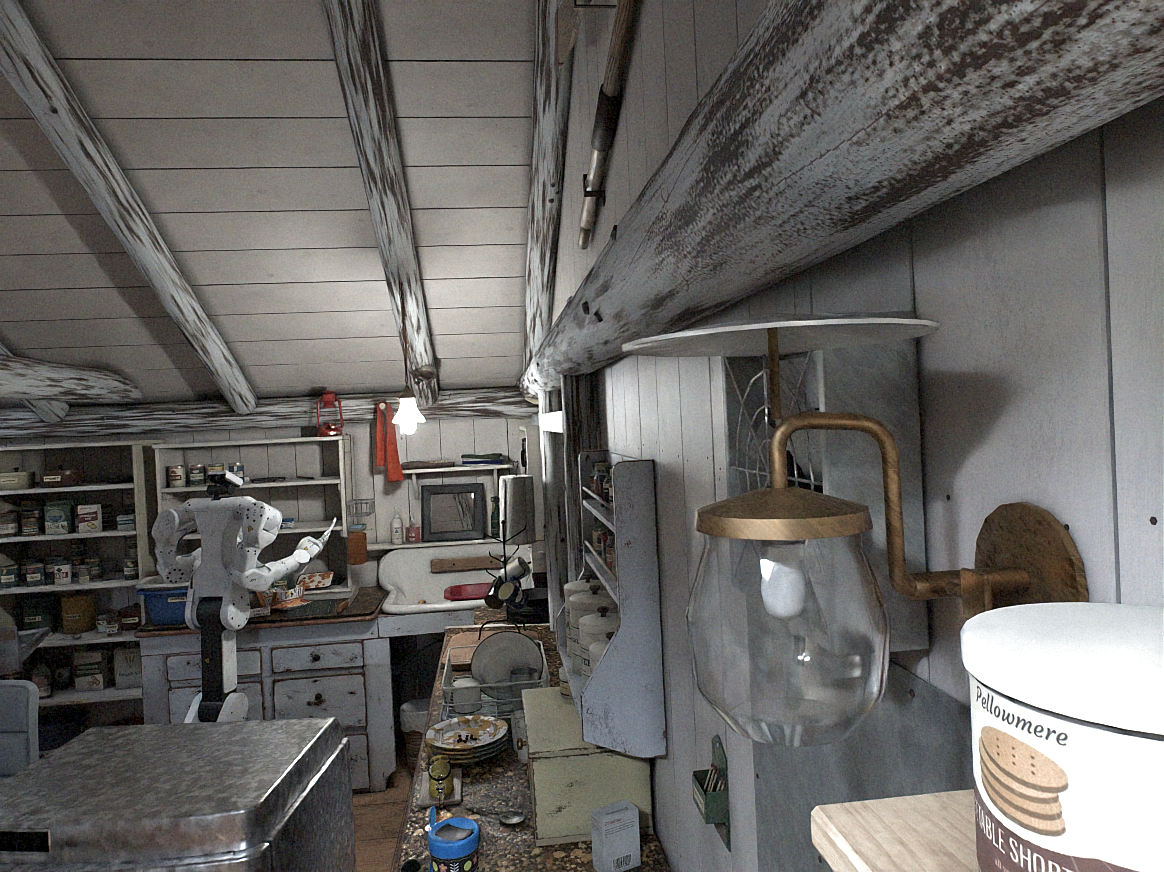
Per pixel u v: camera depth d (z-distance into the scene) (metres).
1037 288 0.437
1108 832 0.235
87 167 2.625
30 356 3.794
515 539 3.177
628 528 1.496
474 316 3.837
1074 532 0.418
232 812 1.718
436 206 3.130
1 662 3.179
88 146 2.572
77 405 4.242
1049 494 0.435
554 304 3.551
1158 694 0.224
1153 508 0.366
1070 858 0.243
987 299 0.481
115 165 2.715
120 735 2.186
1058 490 0.428
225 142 2.748
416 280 3.372
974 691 0.285
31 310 3.480
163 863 1.686
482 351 4.131
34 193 2.876
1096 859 0.237
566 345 1.731
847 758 0.706
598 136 1.755
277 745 2.065
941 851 0.319
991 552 0.478
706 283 0.749
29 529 3.922
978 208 0.485
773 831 0.916
